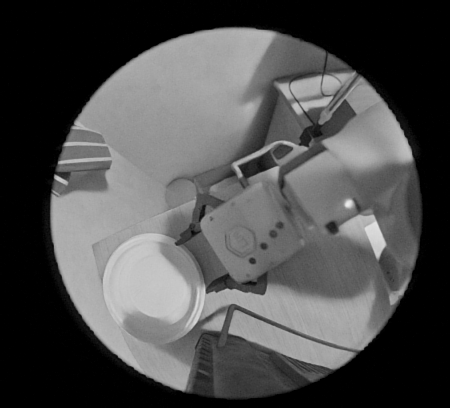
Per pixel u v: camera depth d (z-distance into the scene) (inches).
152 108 20.01
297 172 5.91
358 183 4.95
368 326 11.96
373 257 12.94
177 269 12.88
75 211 12.75
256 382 4.84
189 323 11.19
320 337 11.96
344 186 5.10
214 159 40.05
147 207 28.40
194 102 22.06
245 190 7.33
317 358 11.65
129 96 16.85
